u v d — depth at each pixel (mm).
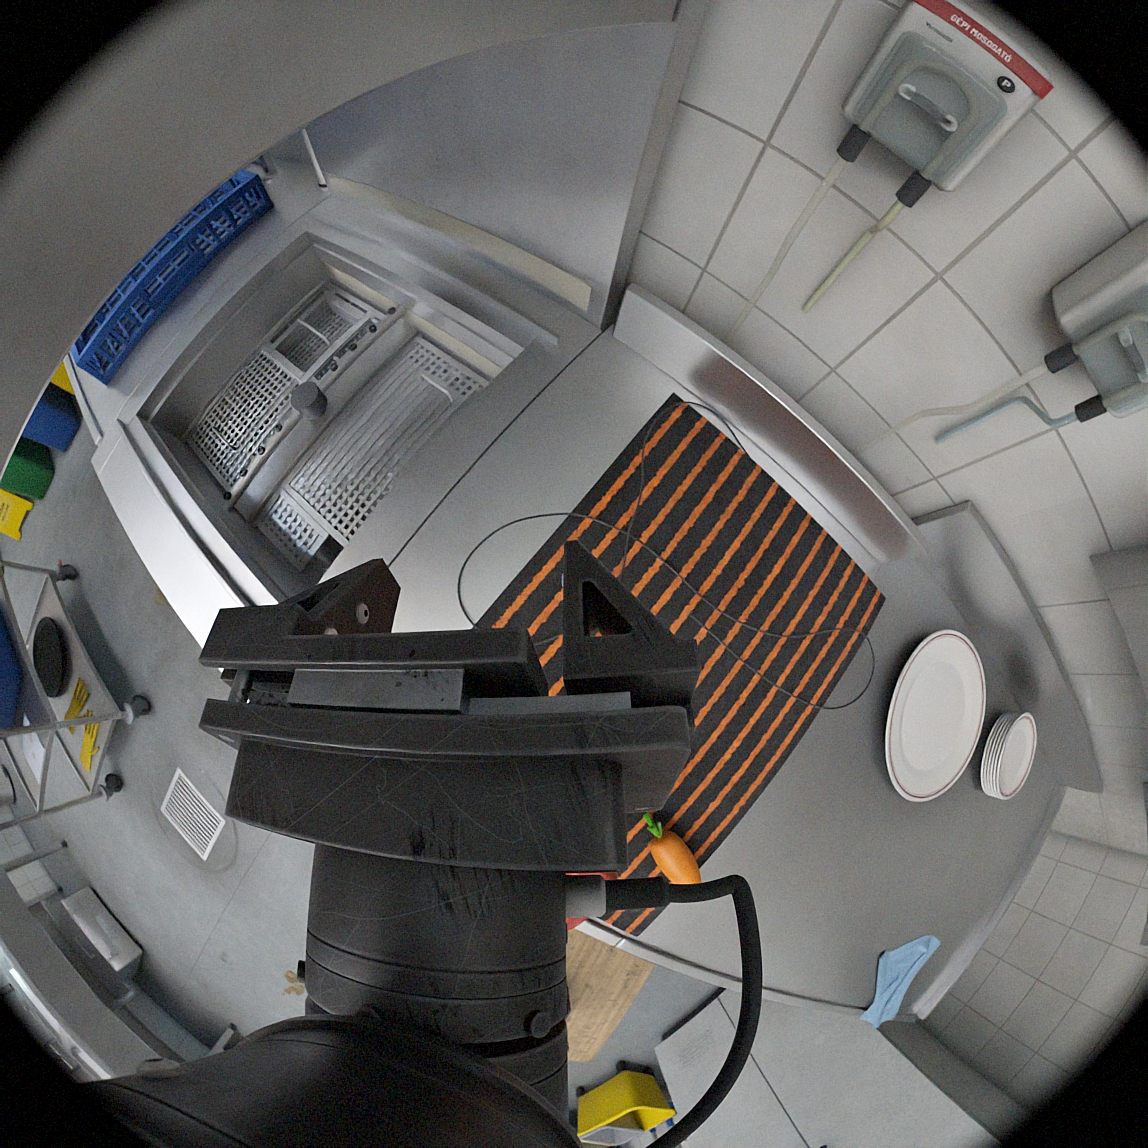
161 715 1169
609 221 361
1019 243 148
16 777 900
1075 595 328
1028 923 566
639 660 100
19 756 579
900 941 475
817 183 248
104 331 383
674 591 505
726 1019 1018
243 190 440
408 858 58
